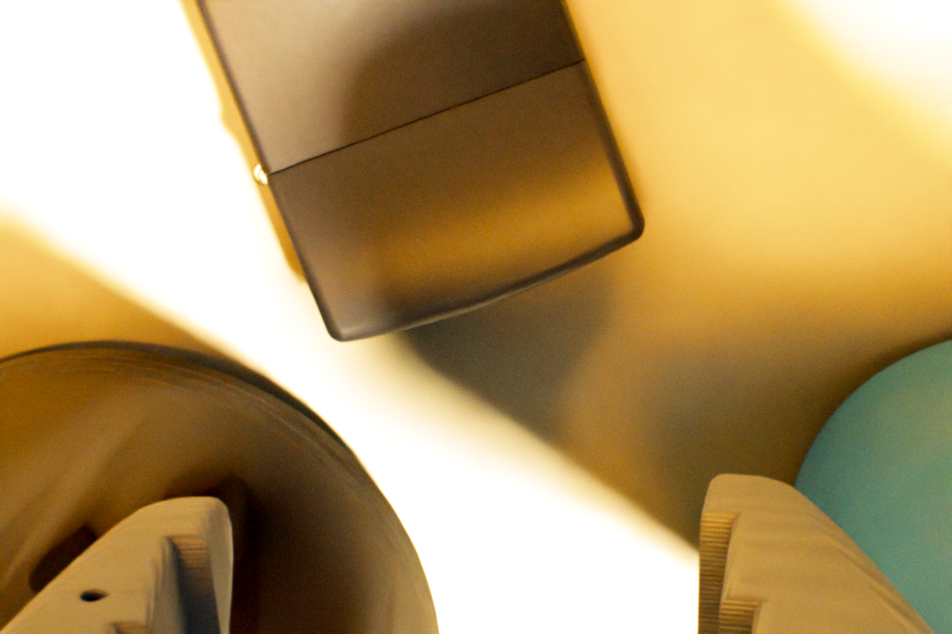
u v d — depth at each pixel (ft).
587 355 0.698
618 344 0.697
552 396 0.702
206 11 0.627
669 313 0.693
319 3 0.626
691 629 0.726
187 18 0.667
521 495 0.712
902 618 0.330
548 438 0.706
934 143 0.676
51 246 0.689
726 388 0.701
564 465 0.709
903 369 0.663
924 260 0.687
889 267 0.688
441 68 0.631
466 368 0.700
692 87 0.672
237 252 0.689
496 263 0.648
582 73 0.632
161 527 0.371
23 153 0.680
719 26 0.666
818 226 0.684
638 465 0.709
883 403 0.638
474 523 0.715
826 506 0.605
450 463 0.709
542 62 0.630
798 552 0.352
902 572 0.485
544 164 0.639
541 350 0.698
